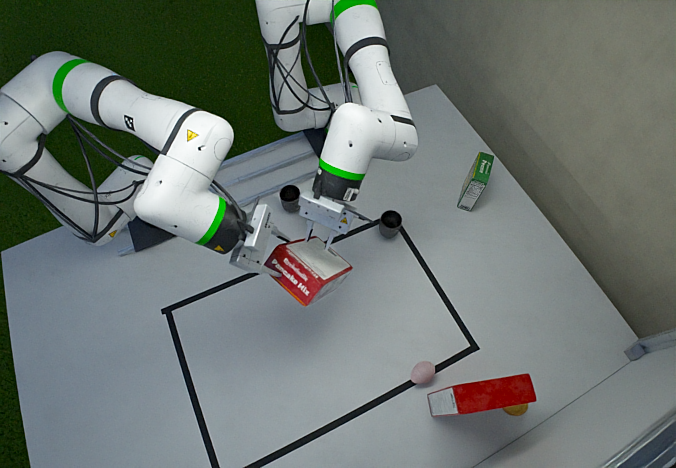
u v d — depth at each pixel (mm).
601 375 1158
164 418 1095
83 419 1087
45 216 2386
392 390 1139
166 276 1288
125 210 1130
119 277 1284
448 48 1839
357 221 1388
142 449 1057
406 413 1111
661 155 1083
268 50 1031
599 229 1404
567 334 1215
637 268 1305
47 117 789
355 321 1230
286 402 1121
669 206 1109
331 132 783
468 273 1305
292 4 923
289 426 1093
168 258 1317
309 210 871
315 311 1243
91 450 1051
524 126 1576
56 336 1192
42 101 770
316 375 1156
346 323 1227
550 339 1208
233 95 2864
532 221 1396
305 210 874
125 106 725
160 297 1256
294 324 1224
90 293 1258
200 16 3274
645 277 1286
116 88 739
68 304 1240
